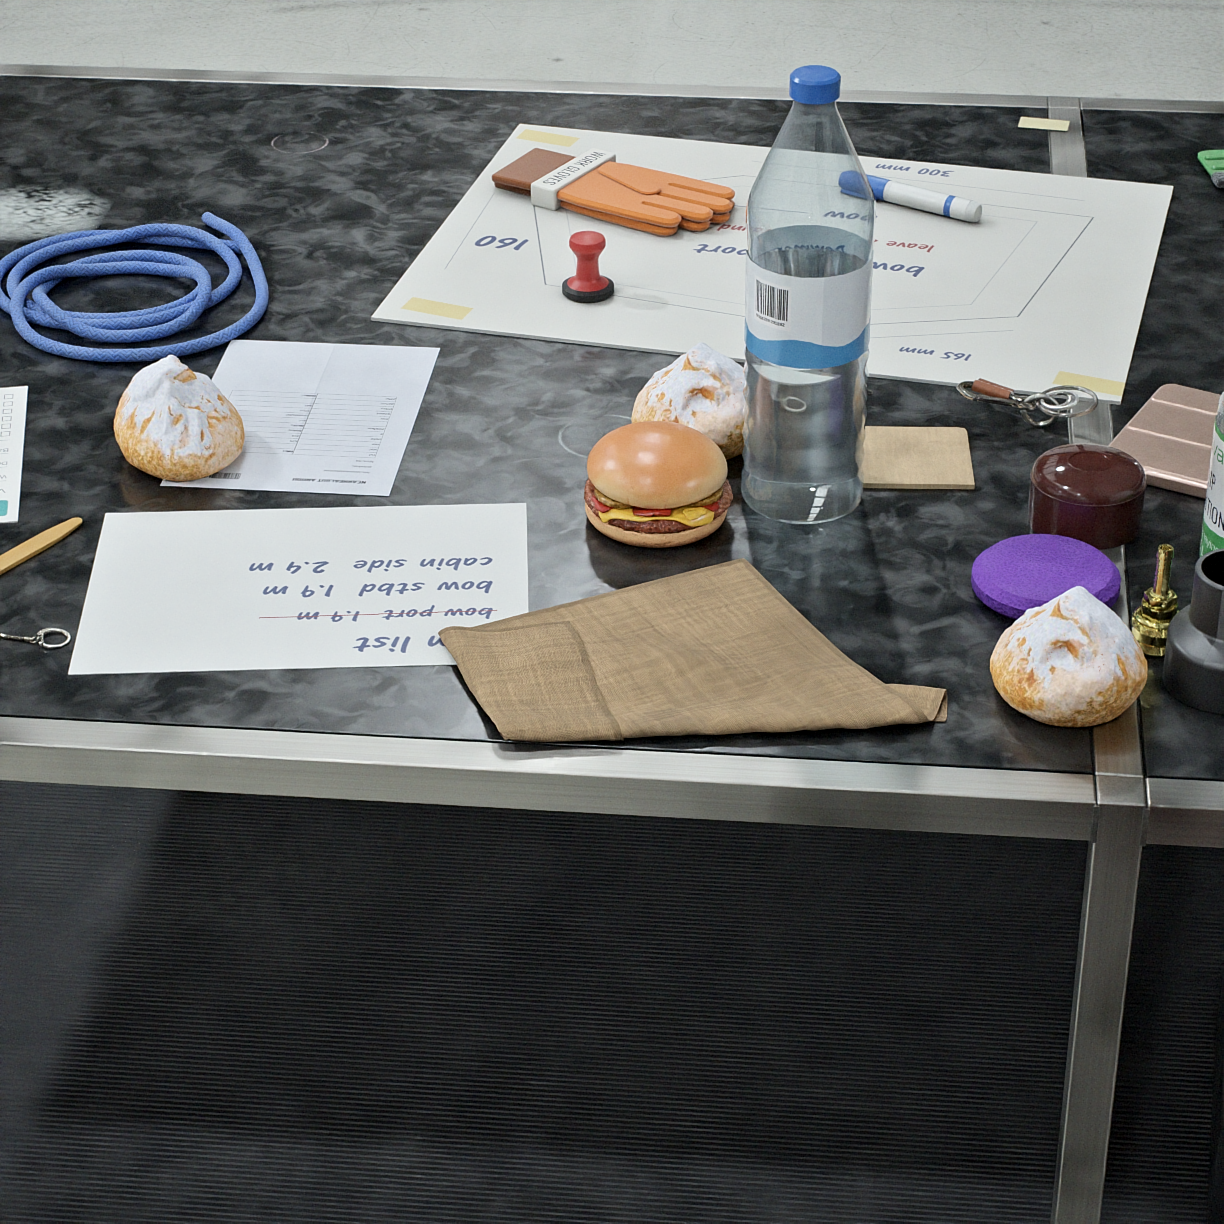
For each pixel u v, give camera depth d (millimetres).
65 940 2406
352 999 2338
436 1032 2301
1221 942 2390
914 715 1774
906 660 1847
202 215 2442
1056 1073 2251
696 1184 2148
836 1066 2261
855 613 1897
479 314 2284
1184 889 2452
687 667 1829
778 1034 2296
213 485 2052
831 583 1930
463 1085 2246
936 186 2494
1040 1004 2323
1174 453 2056
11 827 2545
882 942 2395
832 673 1819
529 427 2125
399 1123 2208
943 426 2121
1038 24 5167
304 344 2245
